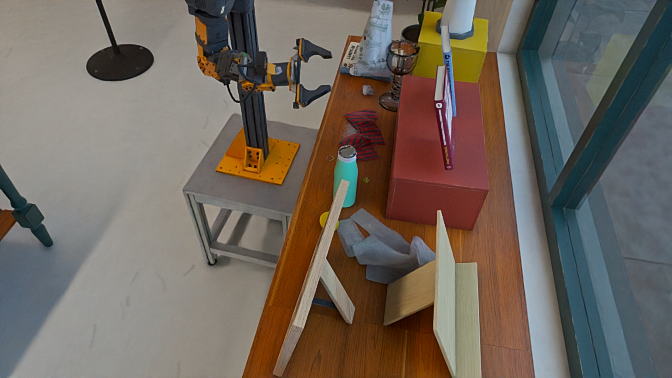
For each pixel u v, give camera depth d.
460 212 1.363
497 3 2.292
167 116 2.599
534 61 1.937
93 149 2.397
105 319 1.764
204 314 1.791
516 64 2.069
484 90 1.924
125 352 1.680
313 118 2.628
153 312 1.790
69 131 2.486
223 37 1.197
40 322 1.747
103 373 1.626
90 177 2.262
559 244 1.315
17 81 2.777
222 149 1.742
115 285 1.864
